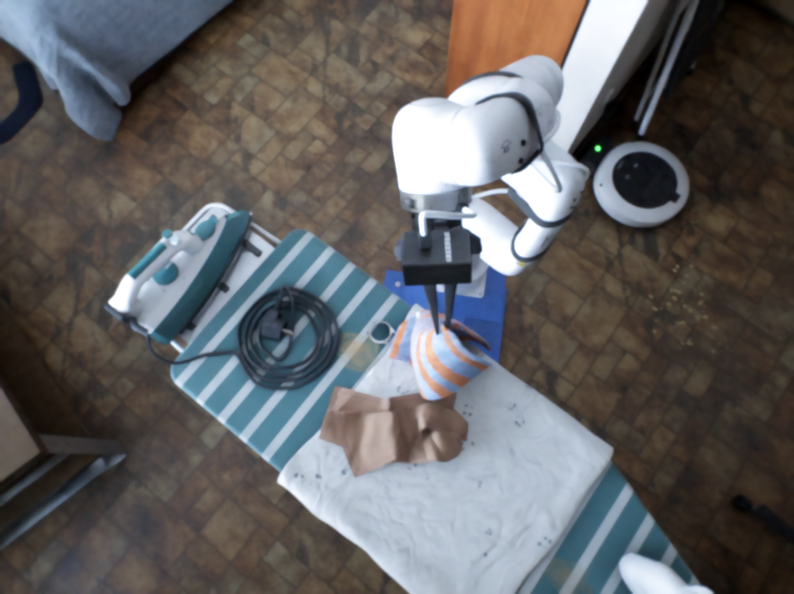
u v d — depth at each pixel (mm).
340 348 930
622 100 2122
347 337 935
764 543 1661
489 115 494
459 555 833
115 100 1990
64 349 1854
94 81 1917
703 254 1934
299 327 941
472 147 489
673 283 1904
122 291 830
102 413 1791
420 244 501
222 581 1643
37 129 2106
